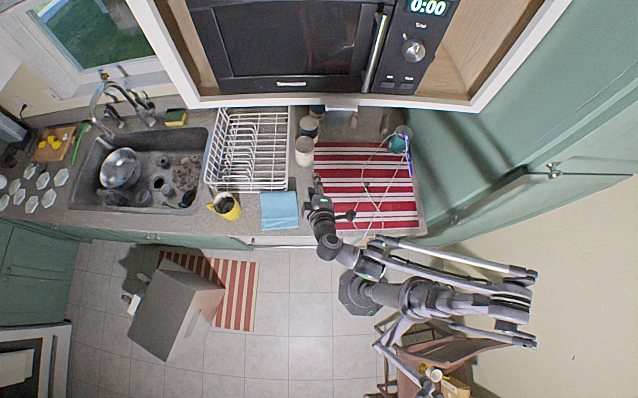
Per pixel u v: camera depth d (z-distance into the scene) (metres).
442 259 1.616
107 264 1.595
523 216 0.823
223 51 0.399
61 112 0.987
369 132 1.000
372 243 0.469
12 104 0.883
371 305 1.404
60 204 0.861
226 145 0.977
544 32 0.295
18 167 0.957
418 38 0.366
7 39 0.545
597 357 0.443
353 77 0.463
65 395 1.073
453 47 0.575
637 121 0.217
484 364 1.005
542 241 0.783
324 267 1.618
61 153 0.960
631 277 0.400
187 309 1.046
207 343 1.388
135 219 0.838
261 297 1.532
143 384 1.232
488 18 0.419
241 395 1.245
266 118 1.008
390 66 0.431
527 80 0.364
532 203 0.625
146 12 0.300
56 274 1.302
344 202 0.865
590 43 0.222
